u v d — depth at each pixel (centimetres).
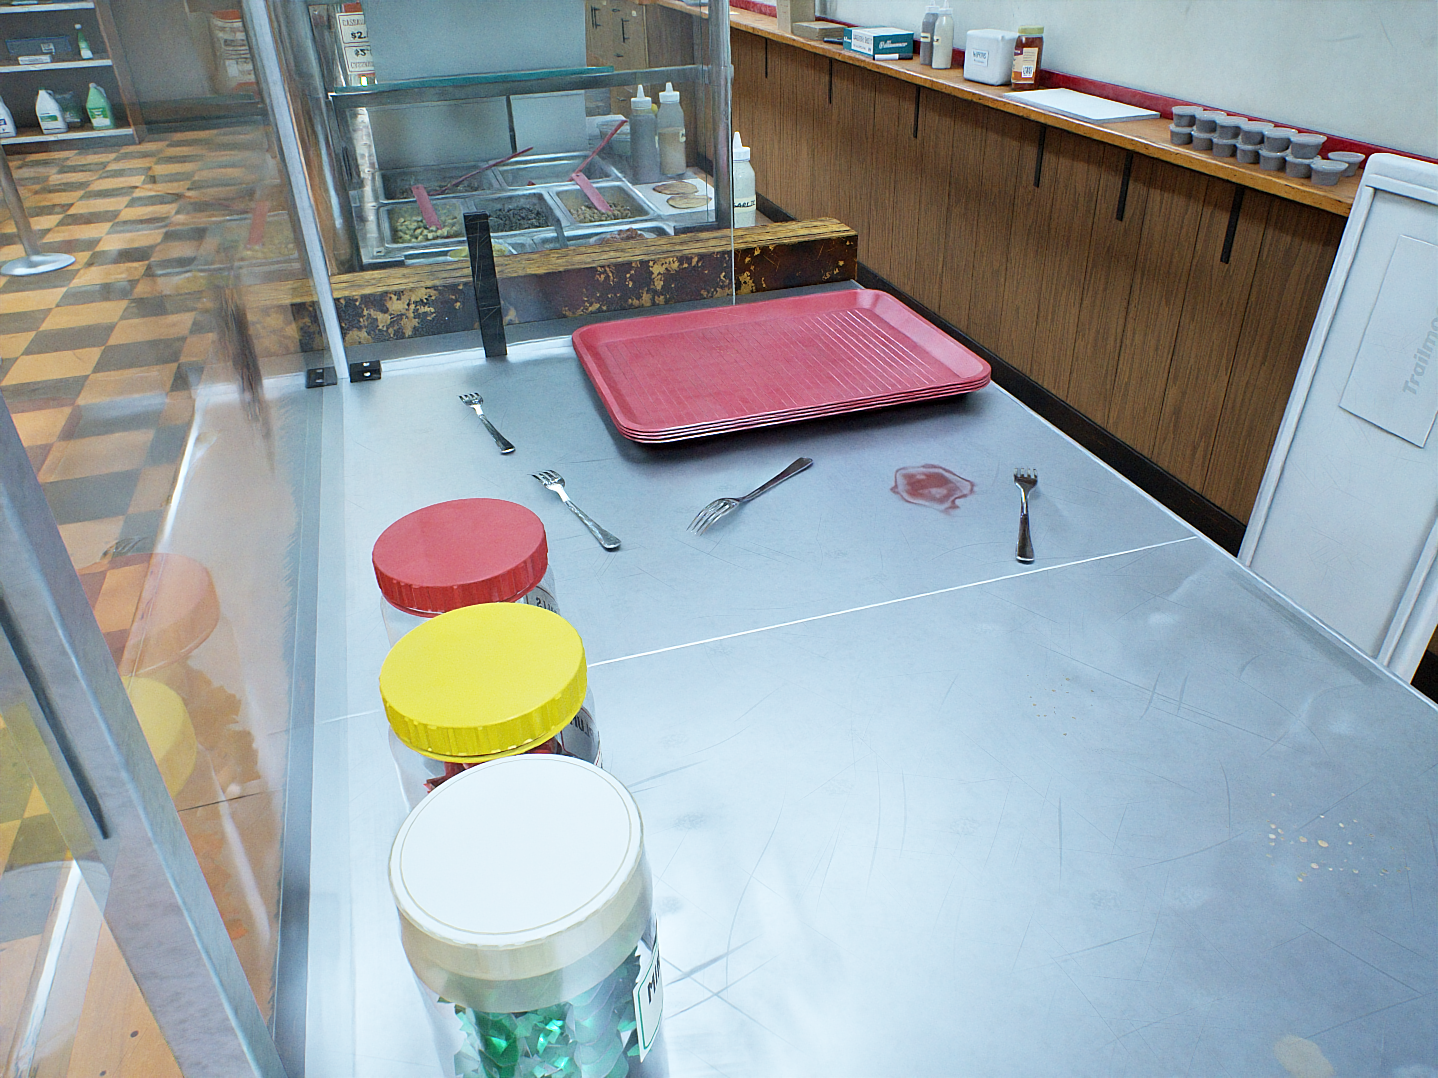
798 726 78.0
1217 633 85.9
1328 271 222.3
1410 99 199.3
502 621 61.1
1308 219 224.8
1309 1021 56.8
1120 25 271.6
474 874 45.5
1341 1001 57.7
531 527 70.1
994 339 356.2
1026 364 340.1
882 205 419.3
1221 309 253.7
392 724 55.9
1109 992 58.6
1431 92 195.1
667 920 63.7
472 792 49.6
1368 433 187.6
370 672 85.1
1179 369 271.6
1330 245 220.6
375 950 62.5
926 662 83.9
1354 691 79.4
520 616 61.4
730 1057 56.1
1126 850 67.1
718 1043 56.8
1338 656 82.9
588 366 130.0
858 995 58.9
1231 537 263.4
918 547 98.5
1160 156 234.9
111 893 29.8
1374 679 80.5
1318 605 202.8
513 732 54.5
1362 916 62.3
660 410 122.4
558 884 44.9
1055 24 296.9
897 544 99.1
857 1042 56.6
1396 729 75.7
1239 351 250.5
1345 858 66.0
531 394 131.6
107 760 27.7
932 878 65.7
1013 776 73.0
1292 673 81.4
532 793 49.5
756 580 94.6
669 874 66.6
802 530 101.8
